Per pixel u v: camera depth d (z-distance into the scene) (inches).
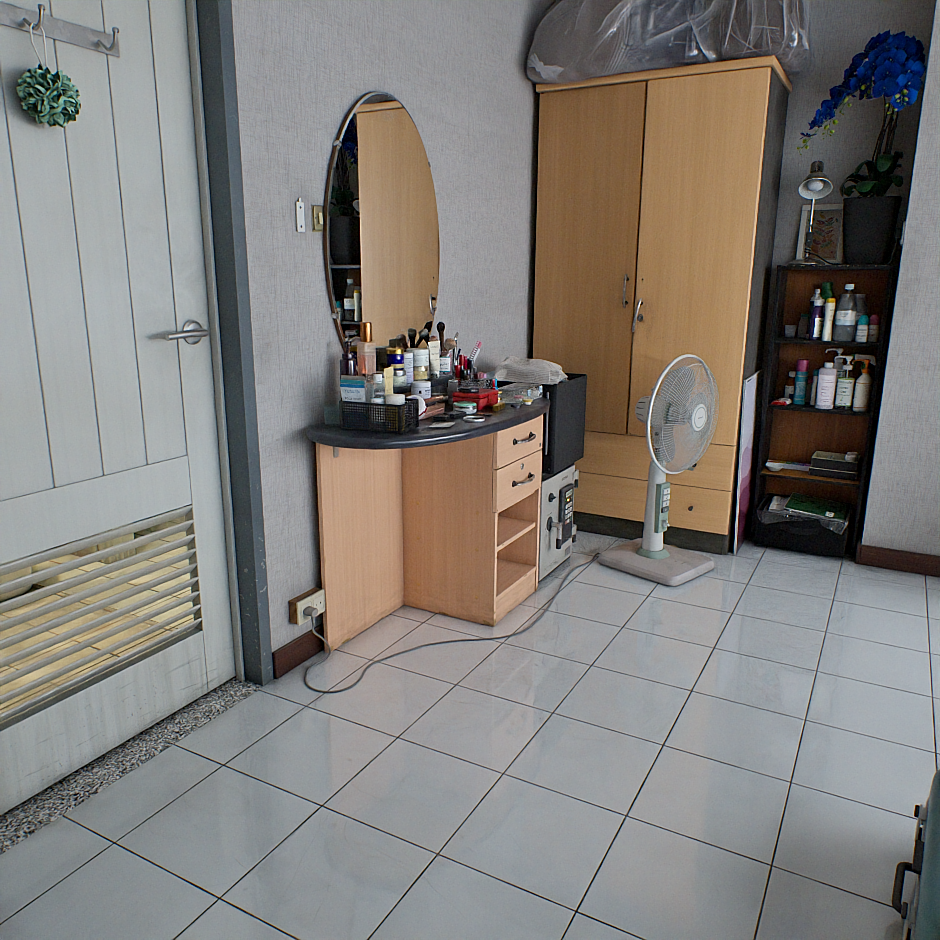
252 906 56.72
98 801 67.87
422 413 90.13
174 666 80.08
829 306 123.15
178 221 73.67
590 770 72.54
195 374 77.73
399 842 63.20
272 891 58.11
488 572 100.33
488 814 66.54
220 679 86.12
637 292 125.70
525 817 66.20
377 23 90.47
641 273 124.75
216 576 83.66
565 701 84.26
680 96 116.36
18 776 66.34
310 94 82.19
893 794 69.44
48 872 59.81
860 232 119.05
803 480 130.08
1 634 99.12
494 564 99.63
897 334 115.95
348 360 88.71
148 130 69.84
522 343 136.21
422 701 84.09
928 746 76.58
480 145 114.85
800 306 132.36
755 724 80.16
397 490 103.31
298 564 90.04
